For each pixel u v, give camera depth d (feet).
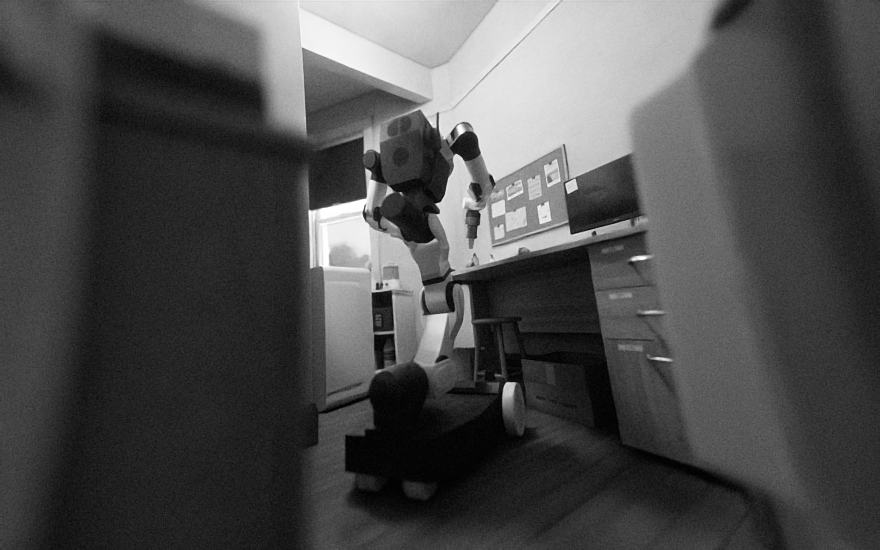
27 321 0.582
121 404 0.709
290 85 5.456
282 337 0.887
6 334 0.570
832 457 1.157
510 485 3.203
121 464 0.698
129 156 0.783
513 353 7.851
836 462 1.150
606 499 2.910
